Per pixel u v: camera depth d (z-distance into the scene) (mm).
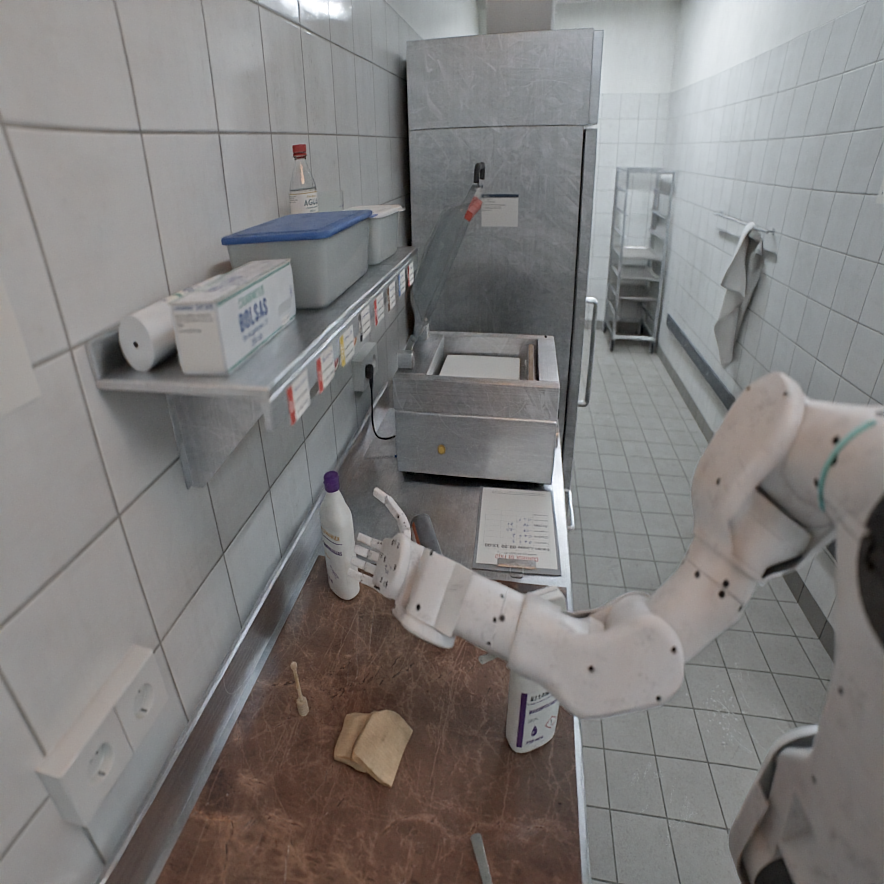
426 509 1398
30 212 491
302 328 703
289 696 914
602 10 4496
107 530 618
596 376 4553
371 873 665
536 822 713
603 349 5136
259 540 1039
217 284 608
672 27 4421
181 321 549
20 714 503
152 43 644
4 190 465
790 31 2493
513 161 1906
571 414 2249
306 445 1264
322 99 1224
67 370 547
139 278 655
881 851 377
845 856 418
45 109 502
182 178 729
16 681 497
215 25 776
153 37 645
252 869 669
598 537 2707
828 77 2162
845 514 394
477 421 1414
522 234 2003
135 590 672
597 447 3503
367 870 669
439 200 2024
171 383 559
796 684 1865
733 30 3185
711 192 3522
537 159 1884
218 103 802
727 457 529
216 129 803
